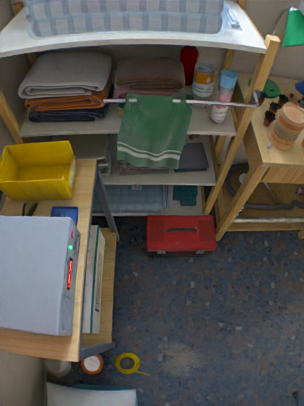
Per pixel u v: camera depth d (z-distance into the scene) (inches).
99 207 59.18
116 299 56.61
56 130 36.16
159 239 56.11
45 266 23.37
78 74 31.55
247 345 51.95
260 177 38.29
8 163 31.38
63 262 23.67
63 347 24.33
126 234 64.06
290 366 49.15
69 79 31.03
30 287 22.34
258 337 52.73
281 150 34.38
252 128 36.43
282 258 61.68
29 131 36.13
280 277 59.37
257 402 45.60
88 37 23.95
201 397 46.65
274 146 34.67
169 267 60.43
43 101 33.62
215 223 65.96
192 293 57.63
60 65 32.79
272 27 34.56
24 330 20.46
